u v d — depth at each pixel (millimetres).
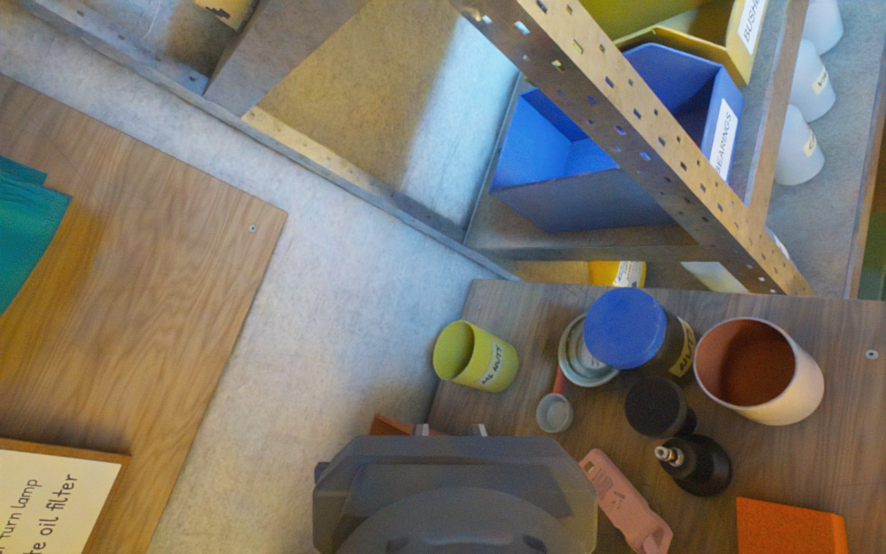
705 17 606
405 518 127
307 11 341
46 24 496
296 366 668
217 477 608
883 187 1087
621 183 484
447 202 820
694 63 495
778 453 420
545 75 320
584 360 595
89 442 512
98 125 508
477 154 857
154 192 541
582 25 304
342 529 157
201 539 599
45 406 489
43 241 426
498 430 667
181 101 571
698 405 484
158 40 555
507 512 128
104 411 519
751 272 515
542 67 314
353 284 717
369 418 740
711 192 419
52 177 487
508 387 683
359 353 727
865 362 400
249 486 633
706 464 427
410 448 204
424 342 799
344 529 156
